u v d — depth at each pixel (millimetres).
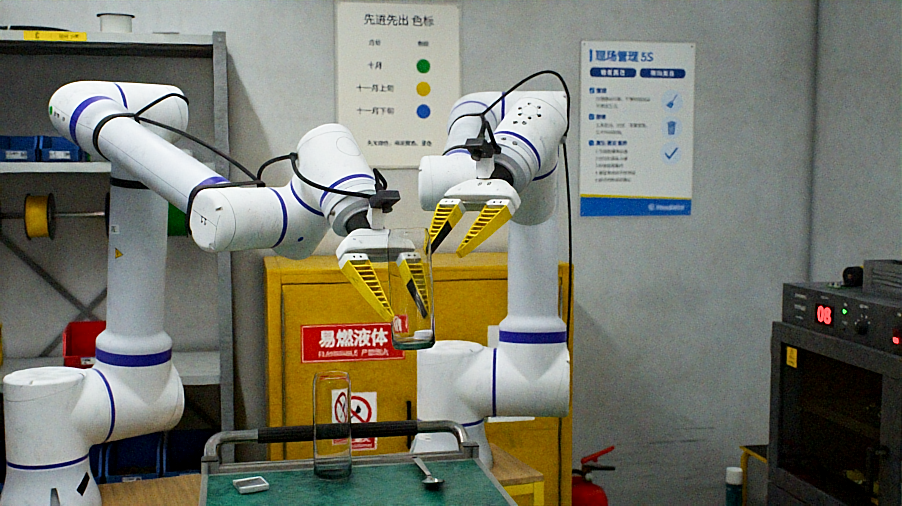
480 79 3452
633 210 3599
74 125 1936
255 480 1745
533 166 1708
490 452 2428
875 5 3340
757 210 3696
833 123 3588
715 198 3660
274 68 3315
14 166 2803
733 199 3674
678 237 3645
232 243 1634
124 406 2149
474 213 3490
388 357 2993
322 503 1655
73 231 3238
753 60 3641
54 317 3250
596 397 3638
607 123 3551
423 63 3404
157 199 2134
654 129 3587
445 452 1918
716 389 3728
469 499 1674
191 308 3331
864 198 3419
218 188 1682
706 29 3596
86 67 3201
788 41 3661
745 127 3658
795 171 3712
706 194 3652
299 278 2921
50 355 3258
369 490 1721
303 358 2944
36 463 2040
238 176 3323
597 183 3564
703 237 3664
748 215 3691
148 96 2088
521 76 3479
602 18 3517
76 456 2083
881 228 3332
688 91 3600
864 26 3401
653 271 3638
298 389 2949
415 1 3382
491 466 2419
